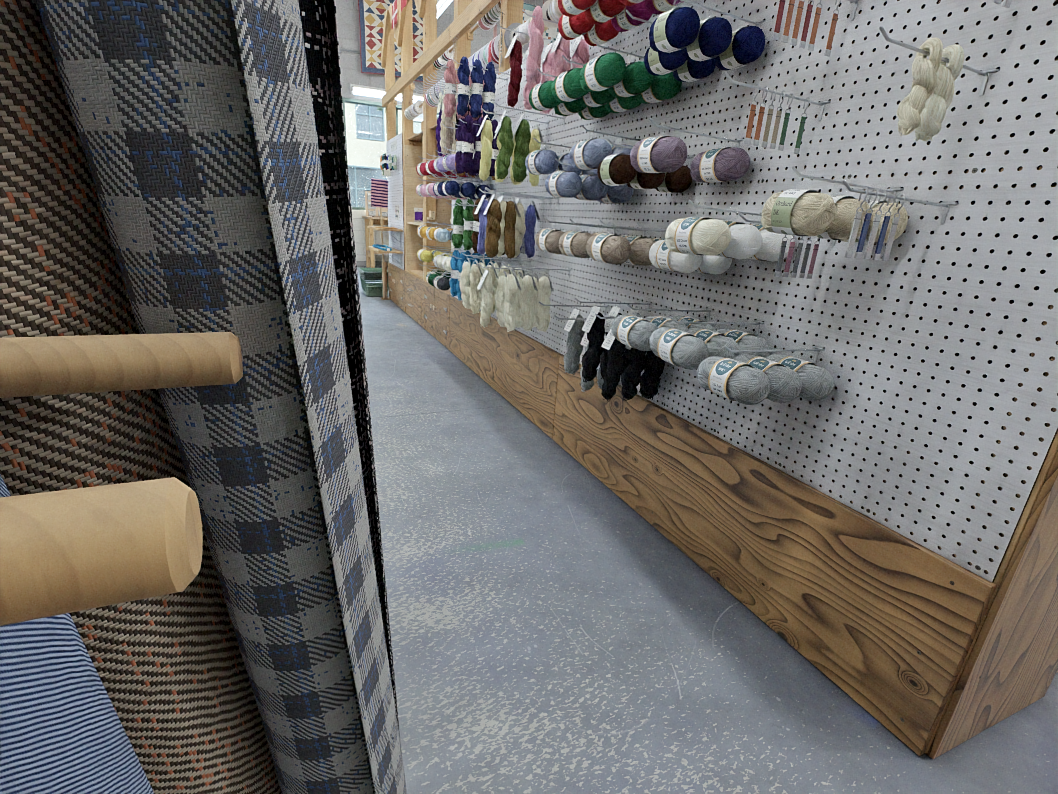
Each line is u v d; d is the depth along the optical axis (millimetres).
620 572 1550
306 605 339
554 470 2158
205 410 271
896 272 1022
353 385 664
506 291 2107
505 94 2653
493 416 2704
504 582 1478
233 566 321
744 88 1314
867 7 1031
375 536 794
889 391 1052
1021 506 873
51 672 181
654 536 1740
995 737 1099
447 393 3010
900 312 1021
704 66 1343
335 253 589
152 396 301
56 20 205
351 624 351
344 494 326
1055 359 819
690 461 1590
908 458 1029
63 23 204
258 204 244
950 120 920
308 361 272
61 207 239
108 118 215
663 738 1054
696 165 1361
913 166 979
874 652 1111
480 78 2450
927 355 984
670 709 1118
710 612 1409
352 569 346
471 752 1004
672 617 1383
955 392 947
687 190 1526
